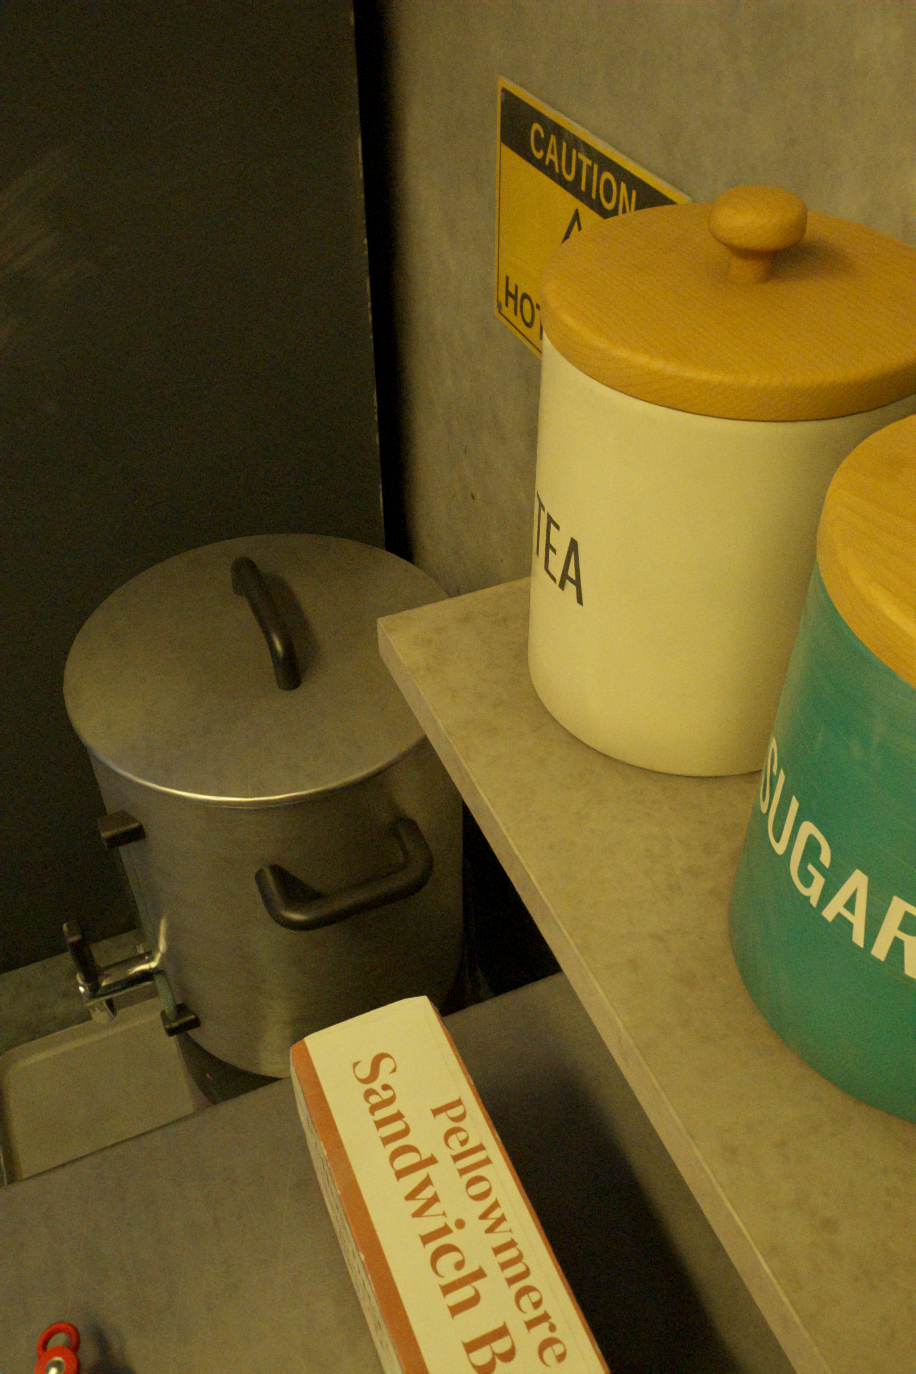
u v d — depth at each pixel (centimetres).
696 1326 46.2
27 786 101.3
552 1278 38.5
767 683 35.0
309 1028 75.3
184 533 91.5
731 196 30.5
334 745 61.7
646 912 34.1
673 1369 45.1
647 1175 50.5
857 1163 28.6
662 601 33.2
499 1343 37.1
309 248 80.9
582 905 34.3
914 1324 26.0
